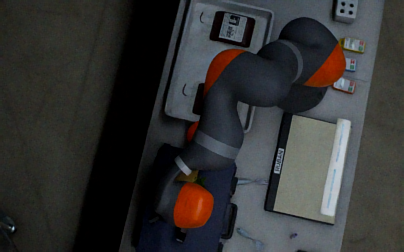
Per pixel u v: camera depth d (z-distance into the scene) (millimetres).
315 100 2812
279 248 2744
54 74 3615
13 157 3530
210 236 2577
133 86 3614
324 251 2747
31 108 3579
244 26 2864
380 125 3610
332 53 2431
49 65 3624
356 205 3530
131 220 2750
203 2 2911
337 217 2773
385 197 3541
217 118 2148
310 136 2807
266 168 2802
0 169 3517
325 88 2834
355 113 2853
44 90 3598
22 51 3634
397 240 3502
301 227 2762
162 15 3689
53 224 3474
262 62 2134
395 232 3509
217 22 2878
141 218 2752
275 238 2751
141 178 2782
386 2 3737
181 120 2829
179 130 2821
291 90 2713
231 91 2148
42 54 3634
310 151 2796
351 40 2892
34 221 3474
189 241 2572
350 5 2898
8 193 3496
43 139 3551
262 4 2929
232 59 2141
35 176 3515
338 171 2783
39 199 3495
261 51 2294
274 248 2744
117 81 3617
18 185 3505
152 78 3624
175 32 2897
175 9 3697
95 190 3510
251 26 2874
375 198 3539
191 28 2897
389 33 3704
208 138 2146
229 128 2148
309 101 2794
